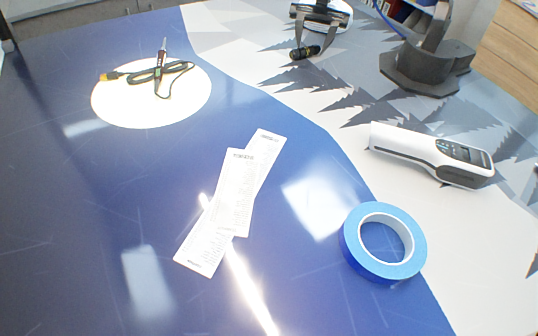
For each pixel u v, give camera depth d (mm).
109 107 582
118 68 676
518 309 342
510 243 410
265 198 454
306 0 850
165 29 812
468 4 1635
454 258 395
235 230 415
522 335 316
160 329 328
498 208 454
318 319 342
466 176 451
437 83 672
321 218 434
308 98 624
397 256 397
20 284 349
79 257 379
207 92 625
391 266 364
